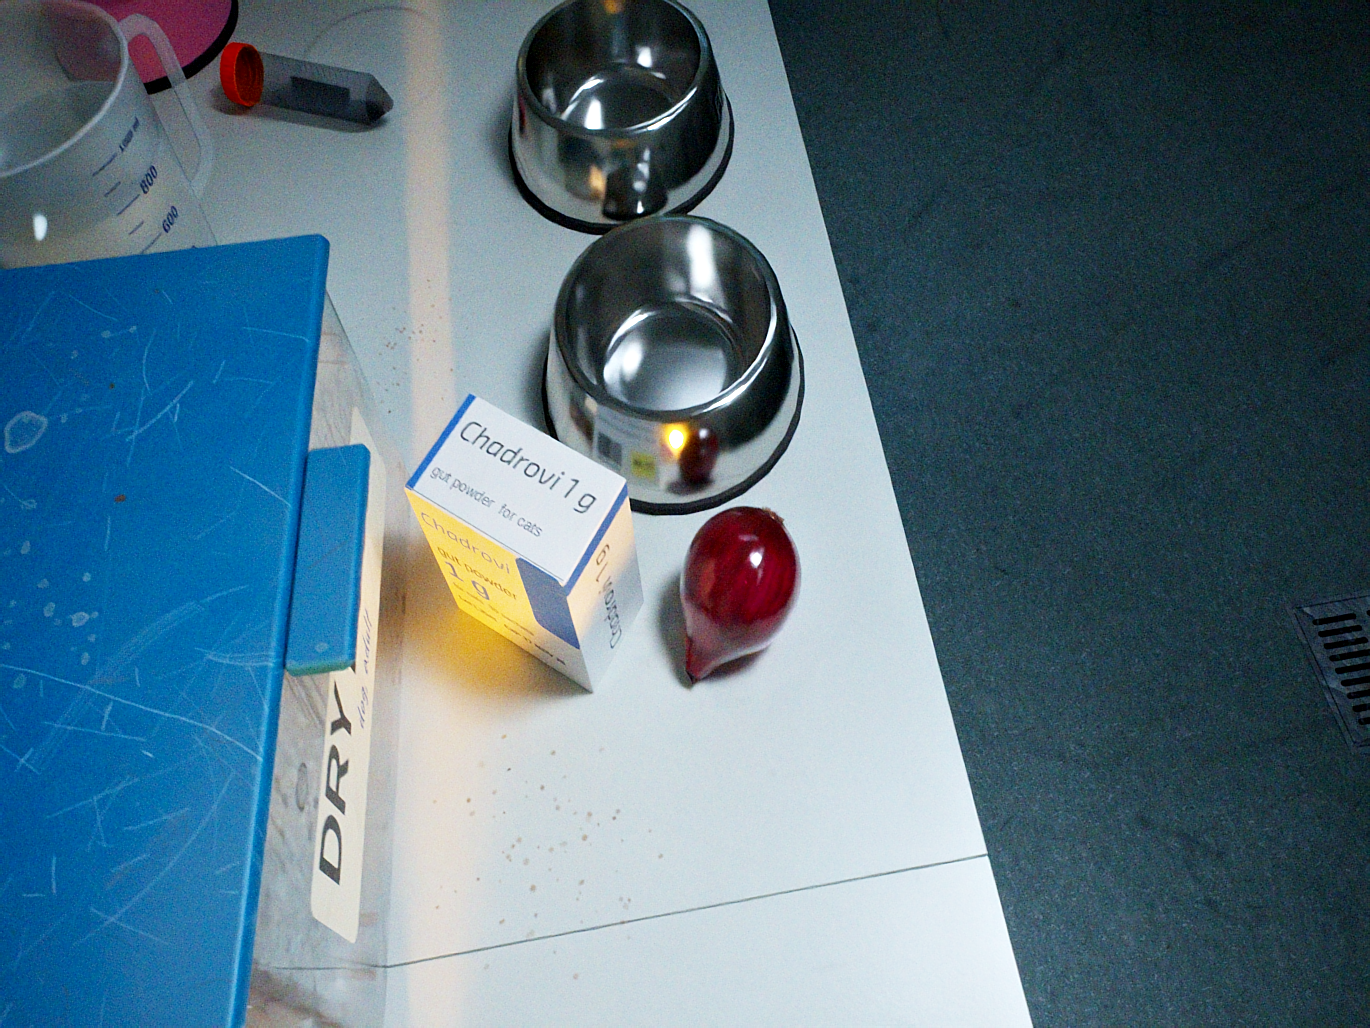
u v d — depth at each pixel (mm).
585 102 665
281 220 639
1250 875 1291
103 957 294
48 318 407
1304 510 1520
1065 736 1384
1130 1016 1225
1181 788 1344
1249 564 1485
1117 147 1881
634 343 571
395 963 434
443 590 514
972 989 416
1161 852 1309
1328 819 1317
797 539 516
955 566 1510
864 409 550
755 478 527
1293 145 1856
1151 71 1967
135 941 295
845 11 2100
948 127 1930
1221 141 1872
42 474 373
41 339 402
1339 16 2003
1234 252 1752
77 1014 287
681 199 616
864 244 1808
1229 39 1994
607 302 562
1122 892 1289
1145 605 1465
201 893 300
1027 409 1629
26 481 372
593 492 416
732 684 482
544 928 436
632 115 657
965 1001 414
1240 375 1636
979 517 1545
